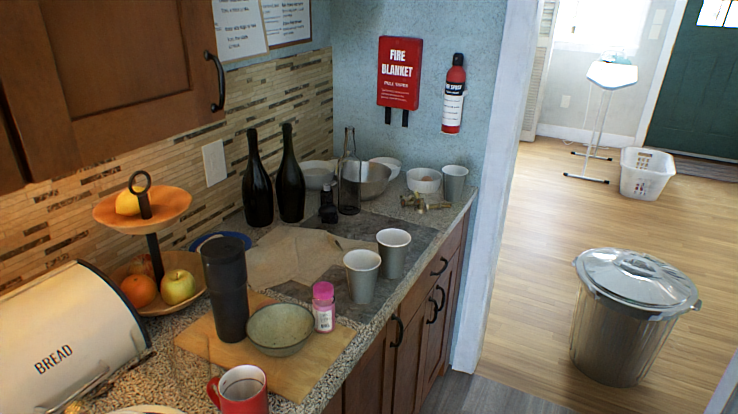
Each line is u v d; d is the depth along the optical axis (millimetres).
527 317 2504
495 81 1585
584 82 4879
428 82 1692
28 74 597
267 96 1531
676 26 4333
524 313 2532
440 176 1725
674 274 1980
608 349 2007
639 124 4792
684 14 4285
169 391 892
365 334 1043
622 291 1883
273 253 1296
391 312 1146
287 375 913
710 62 4342
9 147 597
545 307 2582
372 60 1756
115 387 897
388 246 1172
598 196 3877
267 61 1491
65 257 1036
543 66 4667
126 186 1133
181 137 1250
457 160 1763
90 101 686
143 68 751
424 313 1534
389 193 1693
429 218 1533
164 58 782
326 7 1726
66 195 1006
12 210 916
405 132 1814
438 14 1581
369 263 1155
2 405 759
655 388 2097
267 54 1411
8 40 569
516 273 2864
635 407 2003
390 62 1685
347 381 1043
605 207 3699
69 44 641
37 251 978
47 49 610
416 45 1617
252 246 1354
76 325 874
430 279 1499
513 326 2438
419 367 1650
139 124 759
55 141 646
